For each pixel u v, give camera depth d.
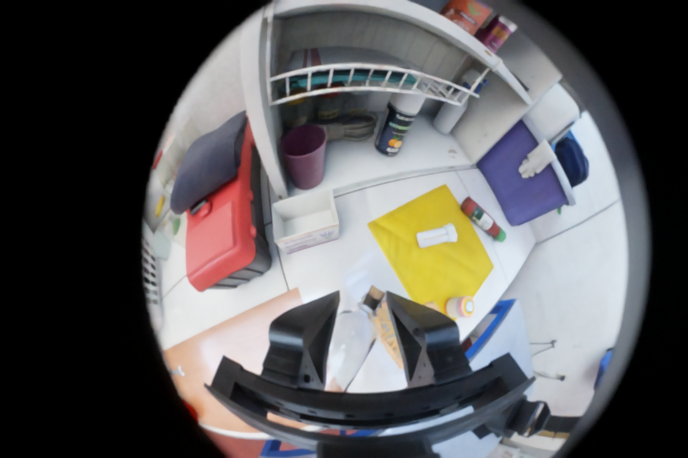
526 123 0.287
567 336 0.444
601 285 0.262
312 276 0.258
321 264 0.270
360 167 0.331
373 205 0.337
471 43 0.091
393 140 0.318
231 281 0.157
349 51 0.139
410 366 0.089
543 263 0.574
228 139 0.092
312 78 0.109
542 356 0.603
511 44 0.138
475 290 0.369
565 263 0.458
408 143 0.408
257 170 0.228
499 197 0.505
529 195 0.392
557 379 0.450
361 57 0.138
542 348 0.607
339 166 0.314
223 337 0.149
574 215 0.375
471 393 0.051
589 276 0.333
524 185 0.396
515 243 0.498
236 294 0.190
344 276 0.279
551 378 0.489
